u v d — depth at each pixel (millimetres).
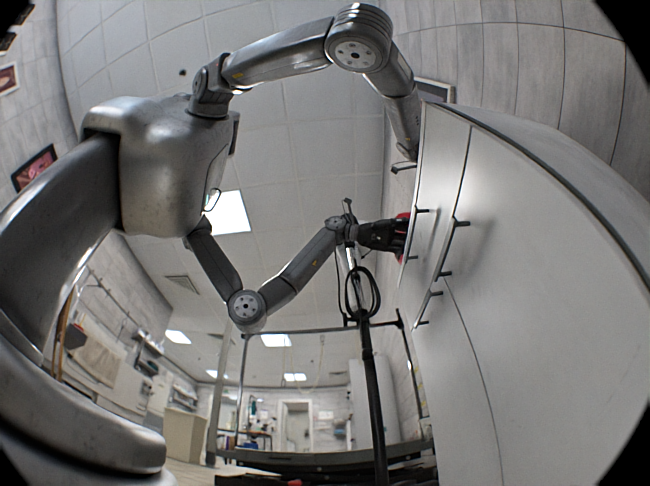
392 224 837
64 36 826
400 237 859
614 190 124
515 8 262
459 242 344
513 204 205
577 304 110
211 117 613
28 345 173
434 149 386
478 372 270
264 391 6855
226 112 655
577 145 261
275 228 2854
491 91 589
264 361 5451
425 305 430
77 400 102
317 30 317
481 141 243
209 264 732
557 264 141
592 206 104
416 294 562
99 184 395
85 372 1217
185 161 484
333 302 3816
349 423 2790
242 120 2014
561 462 57
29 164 1083
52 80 1050
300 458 867
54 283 279
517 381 179
